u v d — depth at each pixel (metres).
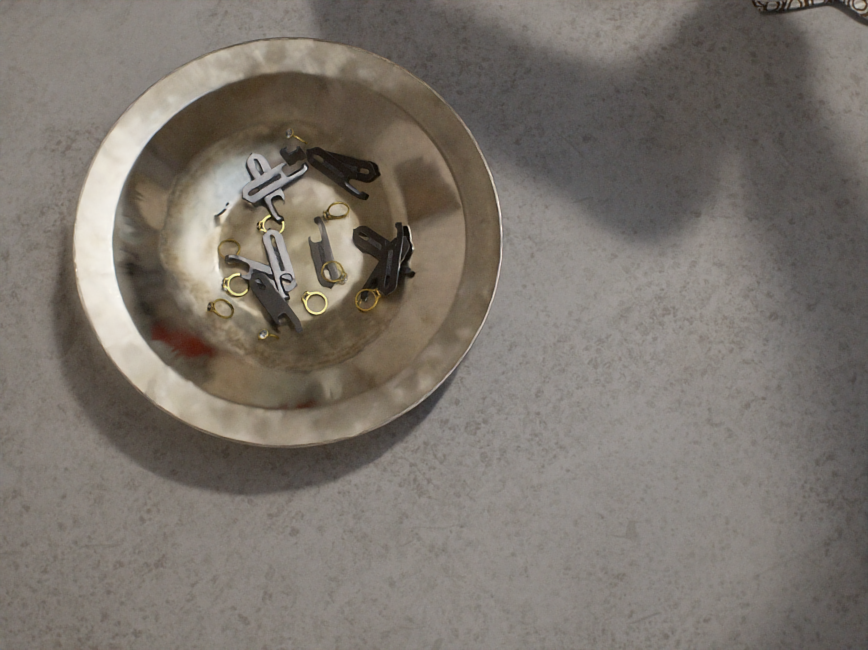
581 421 0.891
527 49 0.985
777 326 0.912
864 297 0.919
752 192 0.946
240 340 0.869
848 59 0.983
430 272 0.879
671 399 0.896
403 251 0.889
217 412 0.819
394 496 0.875
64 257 0.933
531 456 0.884
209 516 0.871
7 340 0.912
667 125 0.964
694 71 0.979
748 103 0.970
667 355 0.906
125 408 0.896
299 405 0.831
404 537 0.866
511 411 0.894
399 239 0.888
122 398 0.898
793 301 0.918
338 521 0.870
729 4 0.998
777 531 0.865
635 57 0.982
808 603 0.849
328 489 0.877
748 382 0.899
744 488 0.875
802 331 0.911
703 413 0.892
